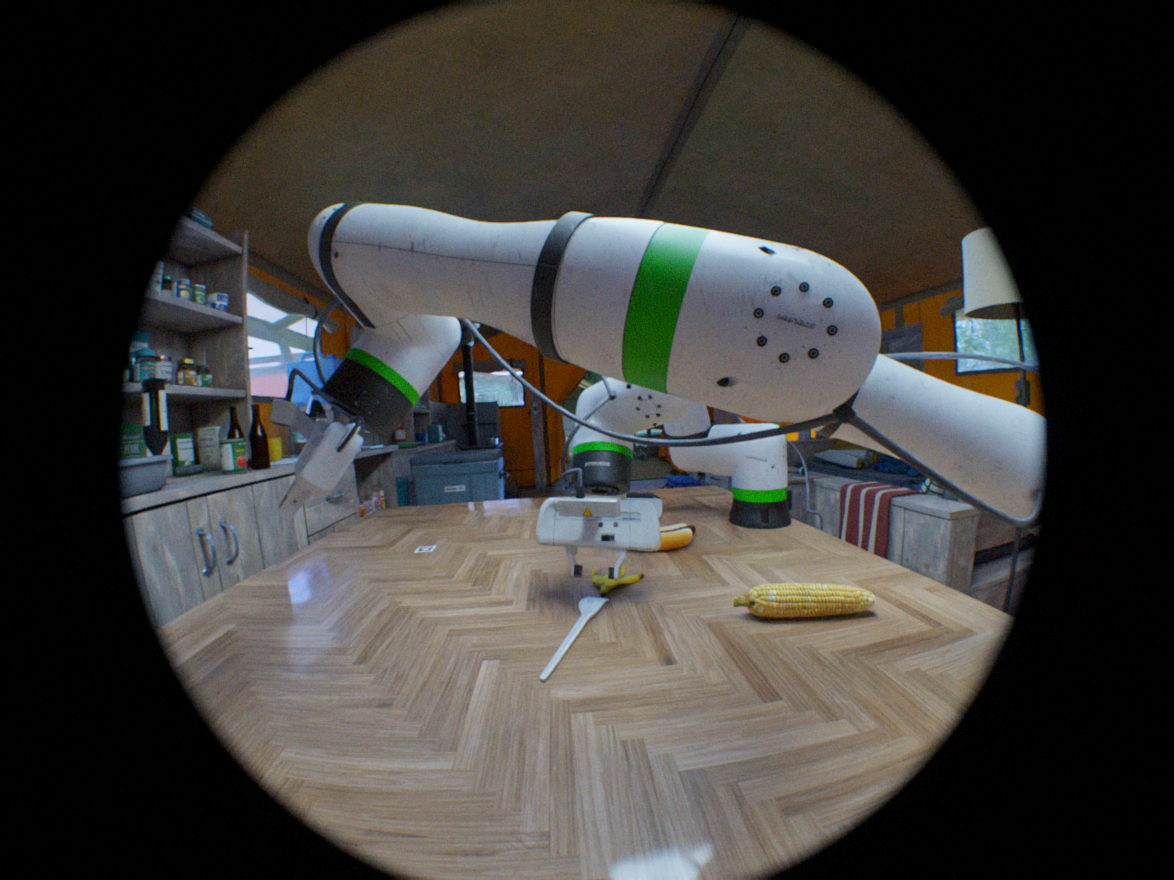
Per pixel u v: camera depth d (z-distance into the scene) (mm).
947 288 3027
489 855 240
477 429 5082
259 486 1195
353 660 494
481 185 2235
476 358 5705
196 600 881
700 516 1123
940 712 314
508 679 454
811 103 1864
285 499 435
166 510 819
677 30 1522
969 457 353
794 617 545
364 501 2174
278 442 1671
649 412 594
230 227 1628
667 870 222
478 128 1758
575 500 589
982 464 347
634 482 5886
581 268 273
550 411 5824
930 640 438
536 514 1262
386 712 396
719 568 747
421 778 311
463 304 344
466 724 380
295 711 387
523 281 296
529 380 5791
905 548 1460
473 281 322
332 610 642
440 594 702
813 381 237
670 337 260
